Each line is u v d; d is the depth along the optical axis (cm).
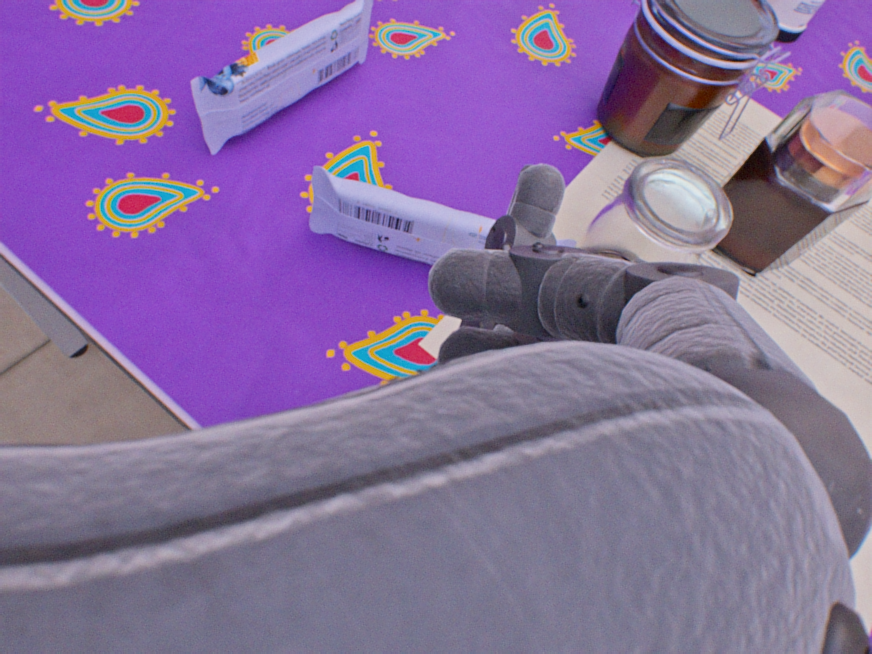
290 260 34.9
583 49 51.4
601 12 54.9
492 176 41.6
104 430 102.7
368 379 32.1
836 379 38.7
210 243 34.4
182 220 34.7
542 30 51.6
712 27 36.6
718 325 5.9
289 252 35.1
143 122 37.8
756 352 5.2
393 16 48.4
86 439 101.4
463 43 48.4
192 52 41.8
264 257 34.6
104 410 104.3
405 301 35.1
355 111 42.1
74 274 31.7
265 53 35.5
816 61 58.4
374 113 42.3
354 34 40.3
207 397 29.9
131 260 32.8
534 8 53.0
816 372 38.6
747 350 5.2
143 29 41.9
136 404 106.0
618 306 8.9
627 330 7.5
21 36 39.3
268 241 35.2
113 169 35.6
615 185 43.6
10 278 83.5
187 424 29.0
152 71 40.1
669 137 43.0
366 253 36.2
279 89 37.5
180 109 38.9
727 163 47.5
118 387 106.8
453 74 46.2
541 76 48.3
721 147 48.4
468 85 45.9
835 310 41.8
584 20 53.7
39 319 93.4
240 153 38.1
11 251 31.7
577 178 43.2
